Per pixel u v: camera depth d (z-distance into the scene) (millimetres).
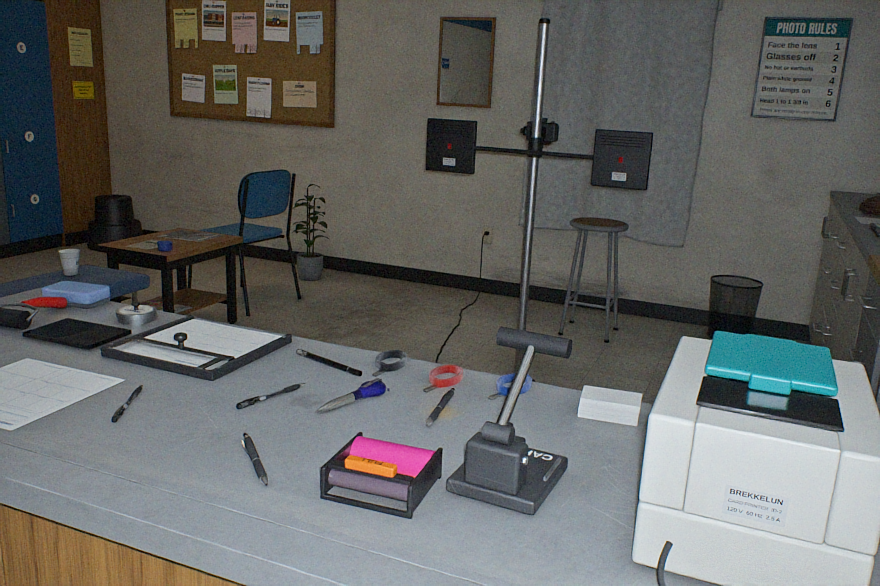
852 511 685
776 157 4451
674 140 4563
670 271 4825
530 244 3255
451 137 3250
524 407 1166
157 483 899
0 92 5385
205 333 1396
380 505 864
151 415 1076
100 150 6275
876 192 4296
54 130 5835
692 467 733
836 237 3635
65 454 956
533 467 935
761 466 707
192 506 855
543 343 928
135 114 6172
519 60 4898
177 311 4027
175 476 916
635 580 763
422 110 5224
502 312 4884
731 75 4448
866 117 4235
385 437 1044
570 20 4628
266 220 5910
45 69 5690
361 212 5577
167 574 885
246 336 1390
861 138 4267
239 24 5603
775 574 725
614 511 887
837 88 4247
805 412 797
